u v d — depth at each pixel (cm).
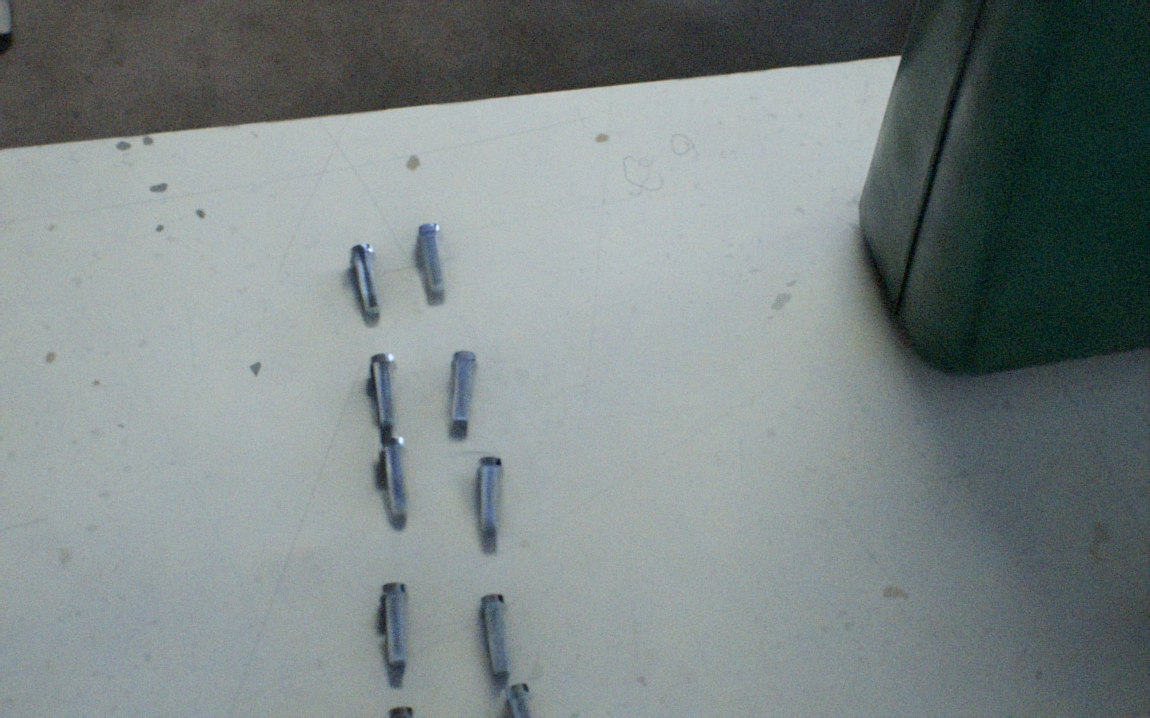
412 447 102.6
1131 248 101.0
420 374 105.1
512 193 112.3
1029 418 105.1
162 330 106.1
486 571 98.7
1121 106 94.8
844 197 113.1
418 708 94.4
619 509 101.0
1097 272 101.8
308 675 95.2
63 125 230.0
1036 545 100.8
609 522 100.5
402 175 112.7
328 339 106.2
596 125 115.4
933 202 100.6
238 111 232.3
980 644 97.5
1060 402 105.8
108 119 230.8
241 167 112.6
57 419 102.7
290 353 105.6
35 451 101.5
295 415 103.4
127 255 108.8
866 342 107.5
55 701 93.9
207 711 93.9
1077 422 105.1
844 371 106.3
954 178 98.0
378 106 233.6
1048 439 104.4
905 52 101.7
